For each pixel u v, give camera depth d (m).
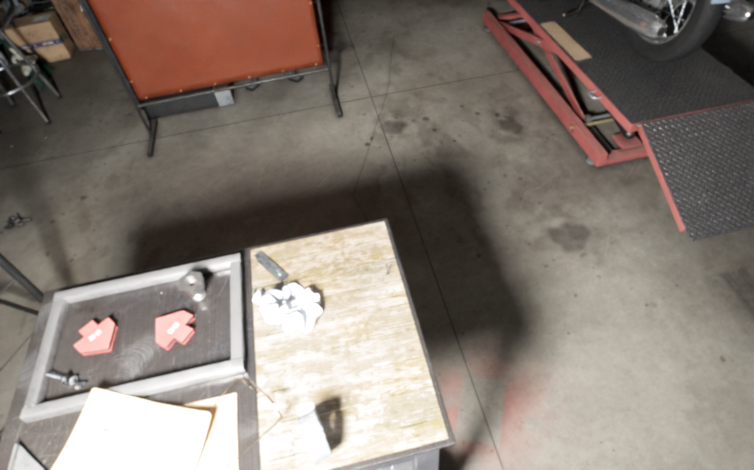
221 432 0.932
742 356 1.856
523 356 1.922
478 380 1.870
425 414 0.934
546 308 2.058
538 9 2.820
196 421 0.929
